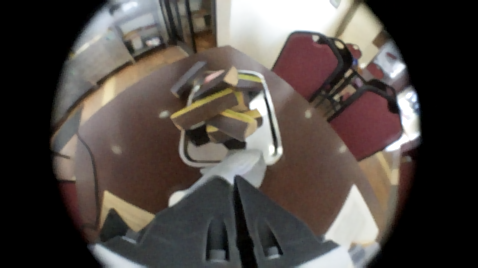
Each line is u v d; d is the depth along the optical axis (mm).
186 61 419
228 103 223
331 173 252
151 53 1850
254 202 52
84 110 1116
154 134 268
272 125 290
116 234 120
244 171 106
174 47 1930
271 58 1178
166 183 220
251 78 294
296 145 282
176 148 257
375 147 356
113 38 975
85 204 145
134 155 237
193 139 270
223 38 733
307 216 205
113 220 143
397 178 806
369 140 378
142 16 1293
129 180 209
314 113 339
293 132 299
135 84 353
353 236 164
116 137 252
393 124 245
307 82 553
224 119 223
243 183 70
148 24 1537
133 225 158
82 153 208
